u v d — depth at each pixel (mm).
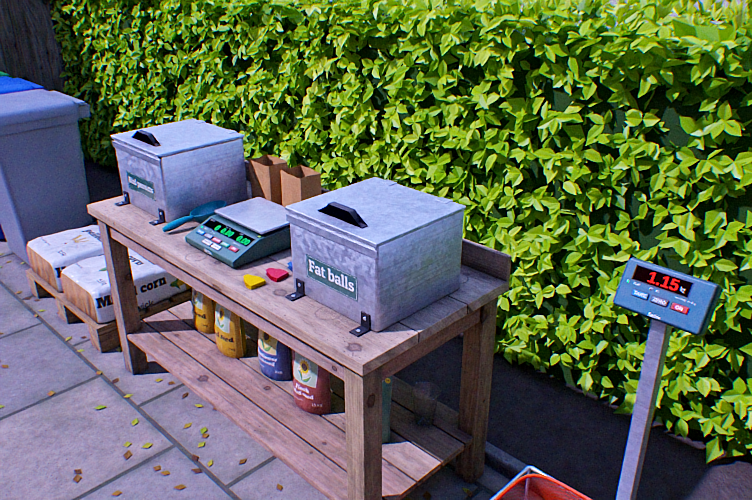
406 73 2793
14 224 3571
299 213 1775
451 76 2509
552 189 2467
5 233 3788
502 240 2669
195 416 2561
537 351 2669
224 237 2122
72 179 3631
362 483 1783
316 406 2242
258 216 2179
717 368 2256
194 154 2347
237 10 3287
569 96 2280
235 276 1996
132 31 4158
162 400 2650
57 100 3484
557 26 2190
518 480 1728
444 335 1864
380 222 1711
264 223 2126
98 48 4630
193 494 2204
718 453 2300
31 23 4869
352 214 1691
